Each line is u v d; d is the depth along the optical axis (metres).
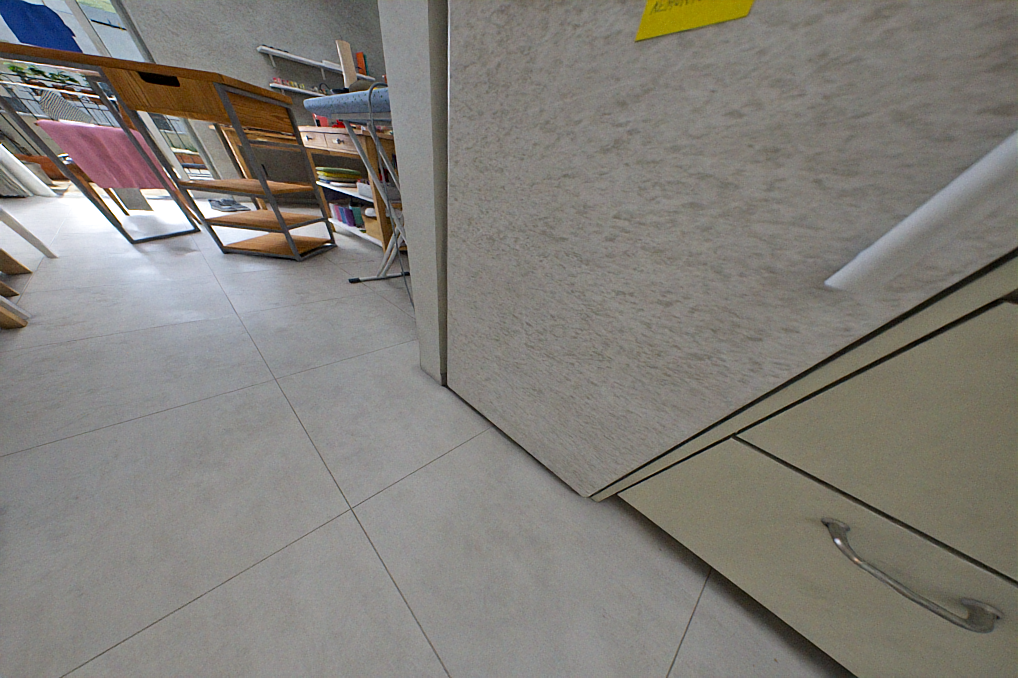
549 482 0.683
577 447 0.538
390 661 0.414
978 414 0.205
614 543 0.584
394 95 0.423
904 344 0.214
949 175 0.152
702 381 0.304
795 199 0.195
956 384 0.206
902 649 0.328
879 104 0.156
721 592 0.532
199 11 2.215
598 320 0.360
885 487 0.264
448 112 0.364
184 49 2.286
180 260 1.573
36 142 1.304
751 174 0.203
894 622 0.319
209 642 0.410
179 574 0.469
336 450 0.693
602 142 0.259
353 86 0.867
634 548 0.580
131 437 0.662
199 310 1.160
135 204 2.212
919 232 0.136
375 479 0.642
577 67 0.244
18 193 2.260
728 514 0.407
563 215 0.322
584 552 0.563
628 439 0.429
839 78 0.161
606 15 0.215
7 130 4.110
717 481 0.392
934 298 0.201
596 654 0.444
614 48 0.222
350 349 1.048
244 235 2.097
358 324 1.205
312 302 1.327
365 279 1.605
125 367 0.848
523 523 0.597
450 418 0.819
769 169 0.196
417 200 0.514
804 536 0.343
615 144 0.253
